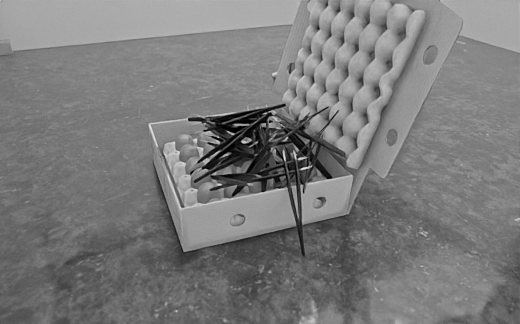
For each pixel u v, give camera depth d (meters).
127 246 0.538
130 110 0.890
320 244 0.555
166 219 0.587
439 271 0.521
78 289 0.476
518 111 0.964
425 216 0.615
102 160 0.714
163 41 1.344
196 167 0.627
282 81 0.761
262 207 0.542
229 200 0.515
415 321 0.456
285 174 0.539
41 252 0.523
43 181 0.655
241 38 1.410
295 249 0.545
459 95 1.036
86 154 0.729
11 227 0.561
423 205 0.638
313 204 0.585
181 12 1.385
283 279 0.500
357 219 0.603
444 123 0.893
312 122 0.651
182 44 1.324
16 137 0.771
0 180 0.653
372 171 0.717
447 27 0.475
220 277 0.499
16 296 0.464
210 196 0.565
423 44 0.507
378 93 0.552
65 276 0.492
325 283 0.497
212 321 0.446
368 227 0.589
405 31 0.517
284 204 0.553
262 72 1.127
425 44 0.504
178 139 0.686
